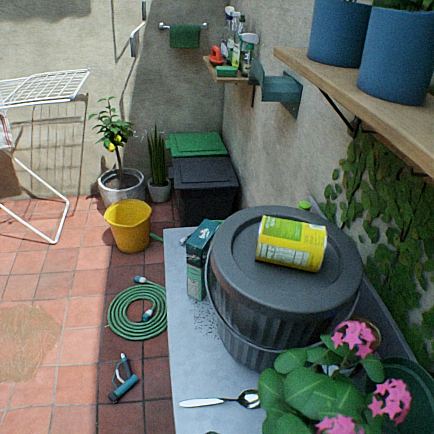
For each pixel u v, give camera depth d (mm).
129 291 1740
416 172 527
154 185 2365
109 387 1342
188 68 2014
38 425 1172
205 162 1877
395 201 603
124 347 1500
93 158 2284
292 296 463
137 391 1340
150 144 2205
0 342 1443
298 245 480
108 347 1495
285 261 495
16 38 1692
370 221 689
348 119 748
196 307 732
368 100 402
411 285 570
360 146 711
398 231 608
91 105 2050
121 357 1460
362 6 482
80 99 2012
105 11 1711
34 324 1554
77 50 1820
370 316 684
